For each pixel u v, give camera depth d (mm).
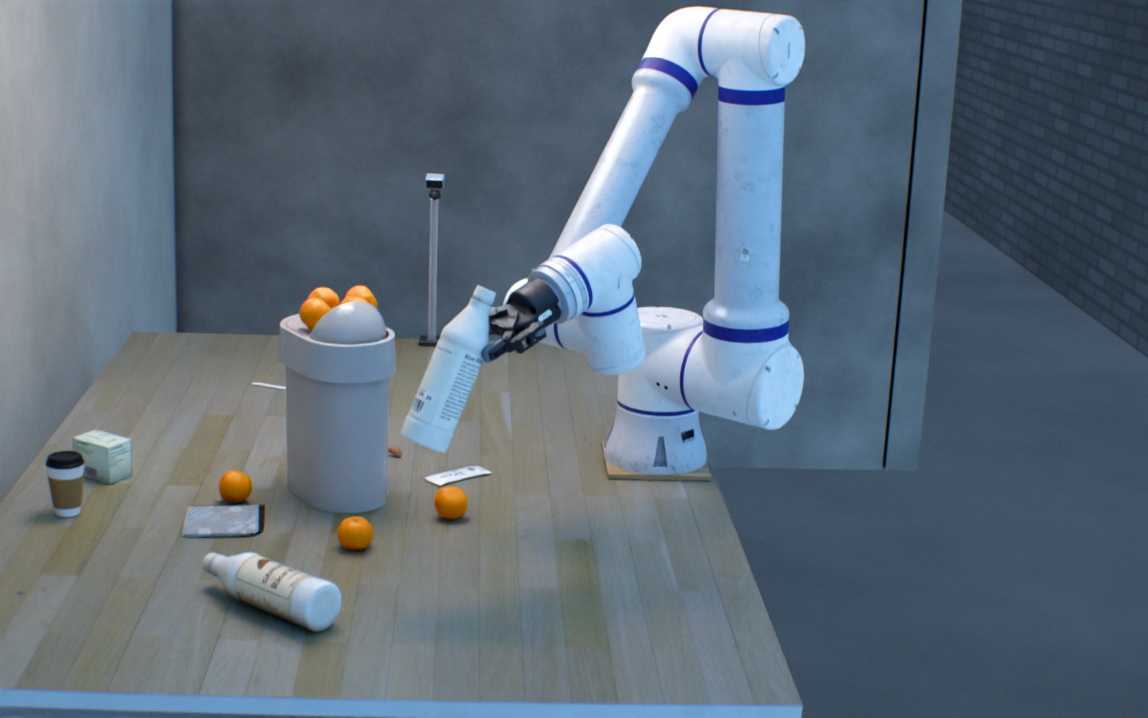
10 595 2566
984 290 8216
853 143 5227
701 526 2981
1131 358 7080
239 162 5149
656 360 3152
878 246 5321
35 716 2296
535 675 2391
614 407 3643
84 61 3905
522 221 5244
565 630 2541
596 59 5118
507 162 5191
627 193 2889
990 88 9348
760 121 2911
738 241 2986
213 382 3700
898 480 5471
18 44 3324
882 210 5290
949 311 7762
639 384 3185
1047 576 4725
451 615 2576
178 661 2380
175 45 5042
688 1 5083
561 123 5166
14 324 3368
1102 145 7622
